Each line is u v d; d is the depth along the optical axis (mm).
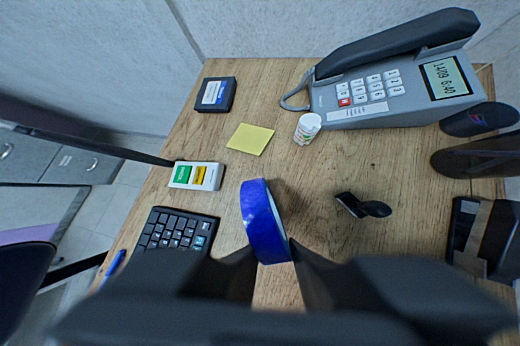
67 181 886
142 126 955
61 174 854
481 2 169
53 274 398
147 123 869
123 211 1063
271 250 87
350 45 179
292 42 251
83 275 970
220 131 252
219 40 271
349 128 209
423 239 167
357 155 206
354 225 182
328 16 207
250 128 236
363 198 189
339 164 206
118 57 362
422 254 164
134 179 1128
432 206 175
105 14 260
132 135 1261
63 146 831
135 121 872
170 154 254
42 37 341
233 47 280
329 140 218
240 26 241
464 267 144
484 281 150
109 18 266
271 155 225
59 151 822
